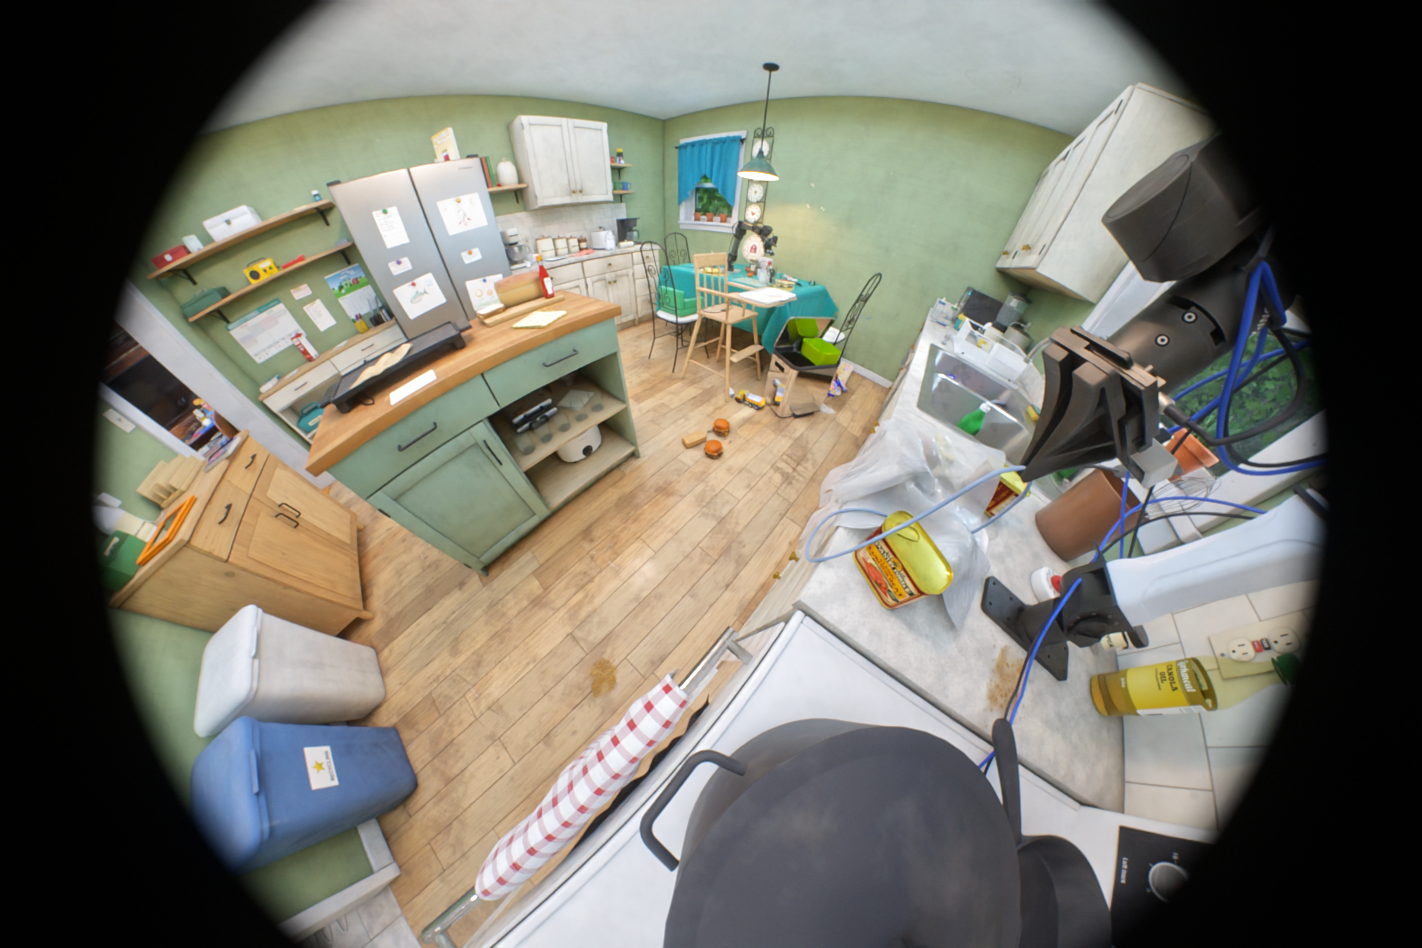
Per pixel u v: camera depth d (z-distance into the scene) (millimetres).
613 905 103
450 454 693
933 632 260
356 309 1115
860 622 273
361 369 545
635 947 80
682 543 1292
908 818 85
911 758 114
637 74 994
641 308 2858
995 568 314
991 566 316
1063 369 104
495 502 938
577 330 840
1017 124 585
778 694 242
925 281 1652
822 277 2217
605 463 1441
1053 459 138
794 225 2032
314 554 633
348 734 392
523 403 1118
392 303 1007
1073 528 291
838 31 495
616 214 2339
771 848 85
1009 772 119
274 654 309
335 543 790
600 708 817
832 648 272
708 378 2249
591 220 2198
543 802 209
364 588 897
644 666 936
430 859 333
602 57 767
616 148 1809
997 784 150
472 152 1083
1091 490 263
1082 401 95
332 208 648
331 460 389
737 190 2065
